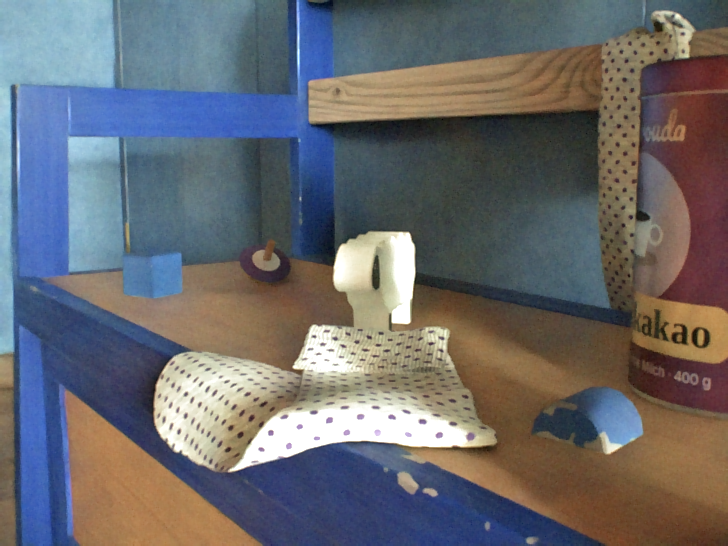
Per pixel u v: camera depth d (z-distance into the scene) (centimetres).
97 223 156.0
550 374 43.2
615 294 60.4
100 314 58.2
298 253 92.2
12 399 142.4
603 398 33.6
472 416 35.4
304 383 39.9
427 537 28.4
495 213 76.4
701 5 58.1
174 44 132.0
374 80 79.9
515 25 72.4
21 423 77.1
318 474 34.1
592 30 65.8
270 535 42.1
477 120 77.3
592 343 50.1
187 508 52.3
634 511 26.9
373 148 90.9
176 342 50.6
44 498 79.1
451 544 27.4
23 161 74.5
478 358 46.6
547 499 27.8
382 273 49.0
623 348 48.8
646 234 37.9
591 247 67.7
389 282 50.6
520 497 28.0
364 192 93.0
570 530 25.1
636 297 39.1
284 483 36.5
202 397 41.0
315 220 92.4
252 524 43.7
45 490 79.1
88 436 68.7
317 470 34.1
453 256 81.7
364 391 35.5
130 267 65.7
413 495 28.9
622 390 40.3
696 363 36.0
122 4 149.0
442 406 35.8
